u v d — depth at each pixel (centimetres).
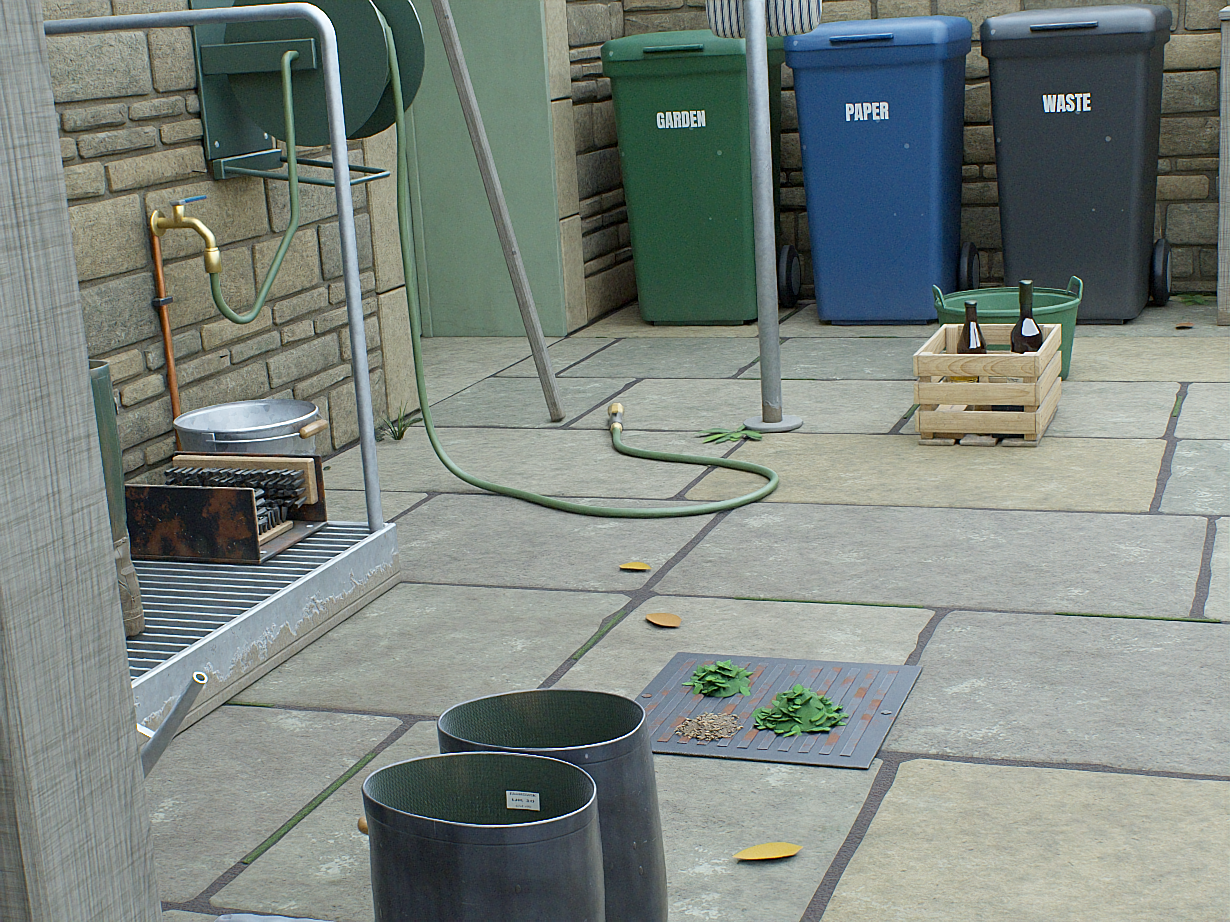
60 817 118.5
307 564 310.8
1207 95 560.0
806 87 540.4
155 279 368.9
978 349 428.6
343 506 389.4
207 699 274.8
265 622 289.8
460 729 153.5
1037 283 536.7
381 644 301.6
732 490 382.0
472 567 340.5
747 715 259.8
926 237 542.8
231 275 393.7
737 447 419.7
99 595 121.9
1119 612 294.0
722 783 239.5
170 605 293.0
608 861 144.9
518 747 156.2
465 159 570.8
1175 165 569.3
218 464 334.2
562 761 140.8
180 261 377.9
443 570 339.8
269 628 291.0
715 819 229.1
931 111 530.8
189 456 337.1
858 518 355.6
